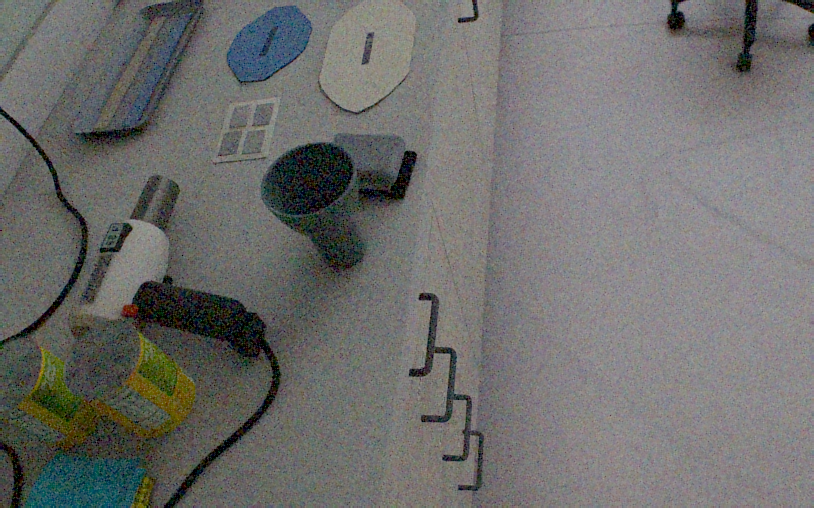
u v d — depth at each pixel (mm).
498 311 1622
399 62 834
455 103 1143
